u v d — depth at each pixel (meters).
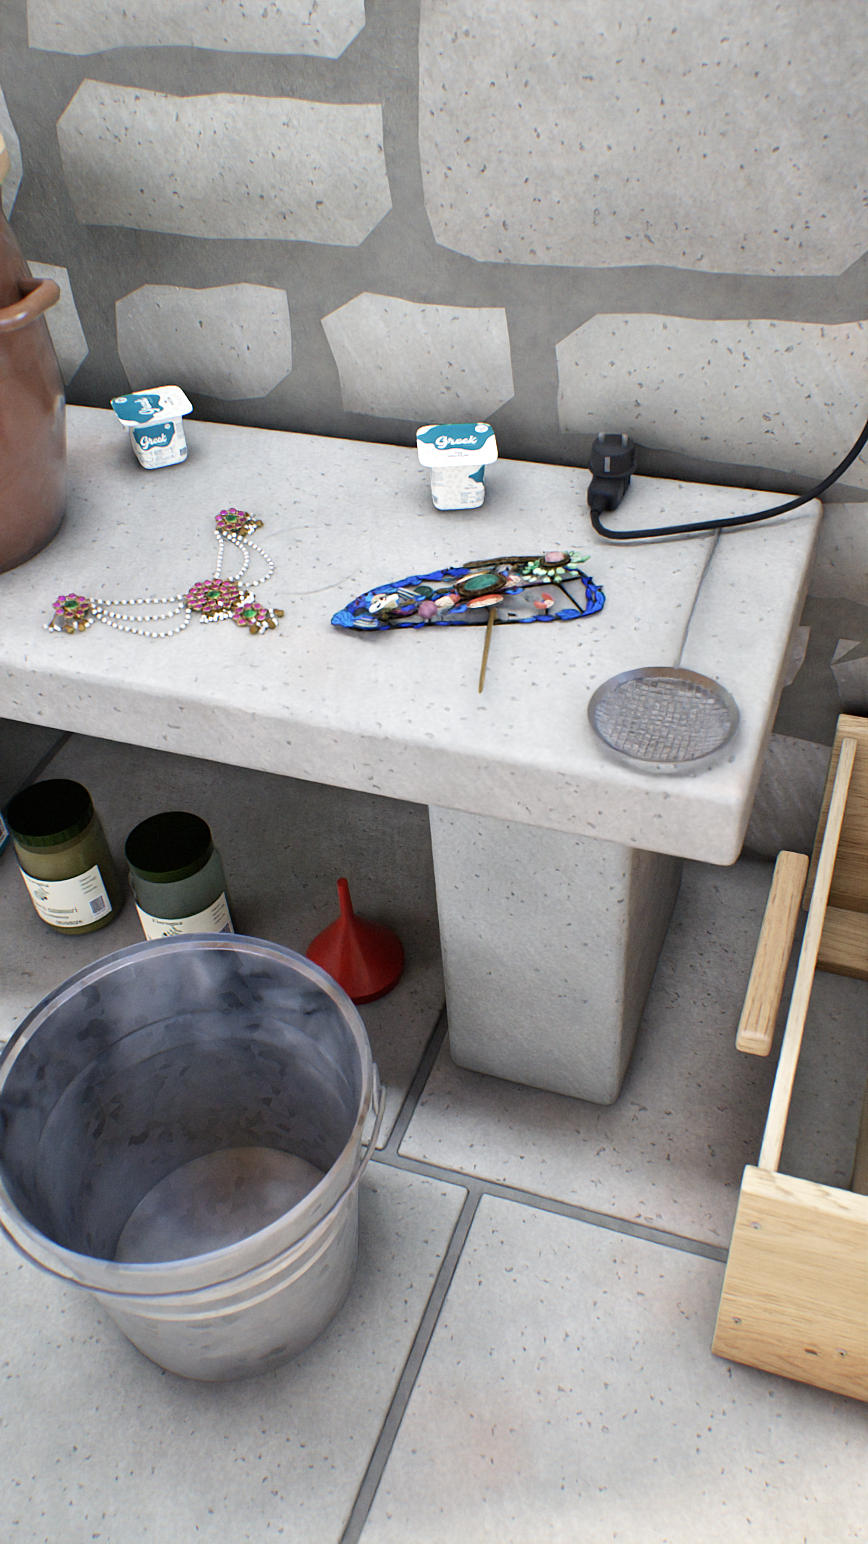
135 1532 0.974
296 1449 1.009
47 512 1.074
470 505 1.096
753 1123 1.188
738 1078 1.223
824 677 1.234
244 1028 1.101
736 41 0.899
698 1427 1.003
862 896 1.320
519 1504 0.972
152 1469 1.005
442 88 0.991
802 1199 0.863
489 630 0.962
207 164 1.088
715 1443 0.994
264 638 0.991
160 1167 1.171
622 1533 0.954
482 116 0.989
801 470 1.102
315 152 1.051
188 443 1.213
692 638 0.959
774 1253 0.911
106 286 1.215
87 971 1.037
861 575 1.140
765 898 1.378
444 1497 0.978
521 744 0.887
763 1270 0.931
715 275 1.021
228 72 1.045
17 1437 1.029
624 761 0.869
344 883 1.260
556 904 1.037
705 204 0.977
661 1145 1.177
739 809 0.848
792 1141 1.172
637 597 0.999
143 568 1.069
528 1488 0.979
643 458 1.146
